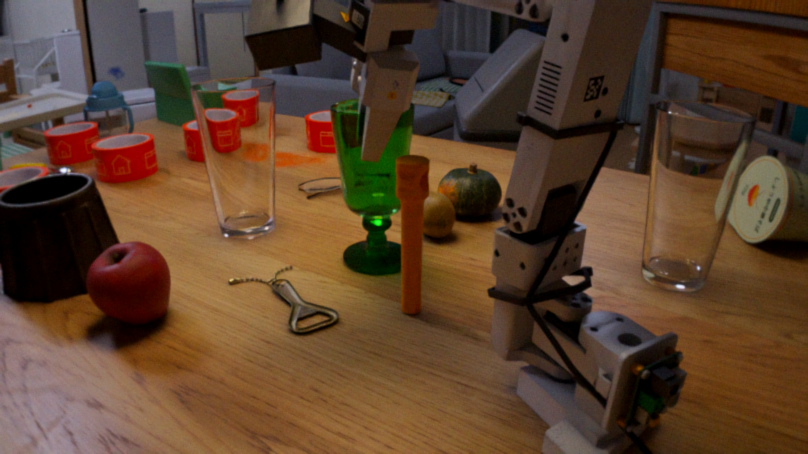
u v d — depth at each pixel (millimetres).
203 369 381
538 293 331
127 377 369
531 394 343
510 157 862
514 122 1326
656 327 427
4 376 359
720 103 3180
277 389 364
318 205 674
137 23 3274
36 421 321
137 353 396
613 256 545
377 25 372
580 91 267
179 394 356
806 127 3347
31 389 349
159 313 429
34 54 3479
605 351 283
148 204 680
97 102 931
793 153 853
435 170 800
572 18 249
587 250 558
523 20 6252
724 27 1005
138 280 400
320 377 376
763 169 556
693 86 3960
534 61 1266
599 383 283
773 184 536
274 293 481
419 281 440
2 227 447
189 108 1030
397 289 488
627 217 639
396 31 388
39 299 457
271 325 435
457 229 607
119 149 742
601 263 531
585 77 263
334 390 364
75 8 2991
